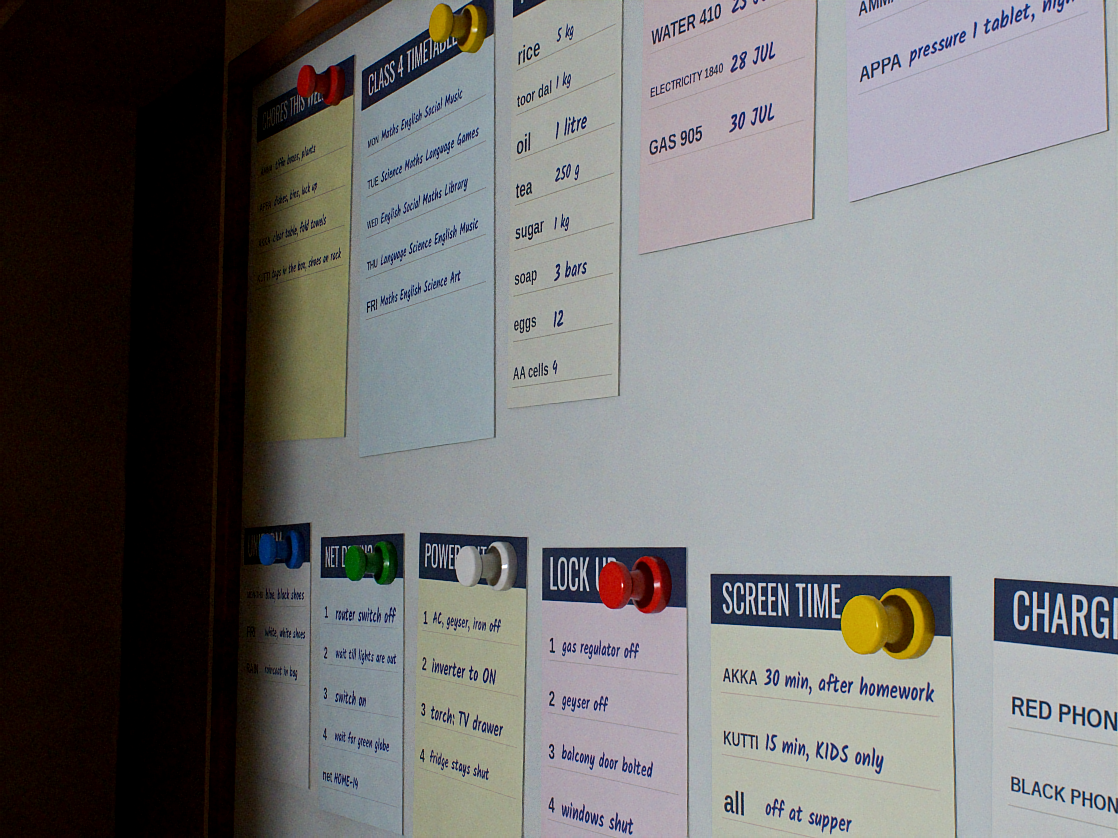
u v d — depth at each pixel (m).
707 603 0.590
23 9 1.676
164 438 2.147
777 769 0.550
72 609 2.026
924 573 0.495
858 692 0.517
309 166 0.935
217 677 1.005
